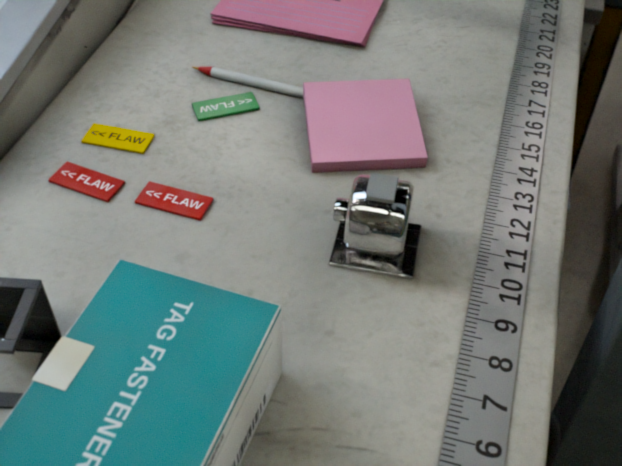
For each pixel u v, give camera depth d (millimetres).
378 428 382
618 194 1726
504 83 586
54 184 497
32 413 321
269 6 640
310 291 441
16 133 533
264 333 352
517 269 455
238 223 477
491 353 413
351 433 380
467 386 399
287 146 529
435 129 546
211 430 318
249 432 367
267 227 475
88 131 531
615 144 1938
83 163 511
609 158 1900
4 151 524
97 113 548
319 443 376
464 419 385
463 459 370
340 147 511
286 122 547
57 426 317
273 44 614
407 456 372
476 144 535
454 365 409
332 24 624
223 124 543
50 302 431
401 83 551
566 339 1519
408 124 527
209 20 636
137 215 480
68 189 494
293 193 497
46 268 448
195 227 474
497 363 409
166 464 307
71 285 440
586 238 1710
